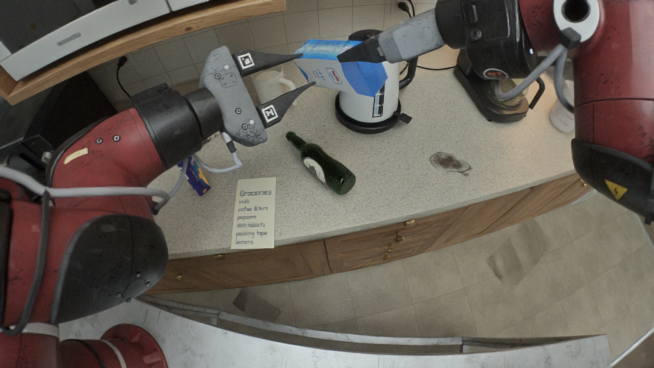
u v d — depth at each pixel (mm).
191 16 326
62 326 683
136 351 369
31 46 258
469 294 1255
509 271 1296
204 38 735
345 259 997
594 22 107
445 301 1249
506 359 374
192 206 596
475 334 1137
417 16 253
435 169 627
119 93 801
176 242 548
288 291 1321
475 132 684
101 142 200
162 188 625
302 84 801
